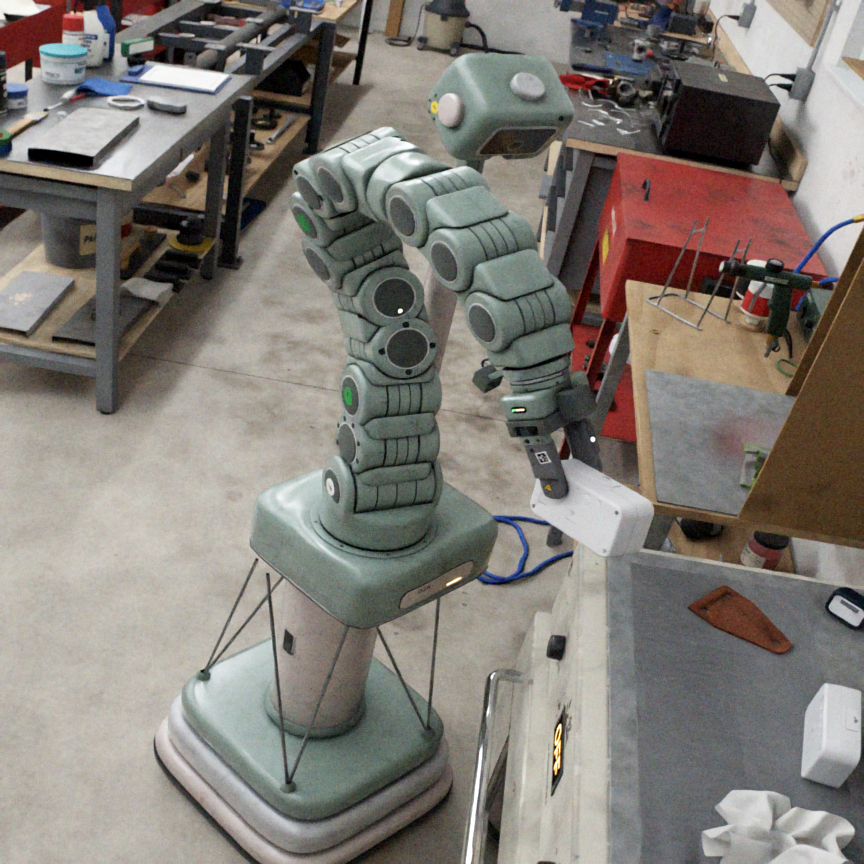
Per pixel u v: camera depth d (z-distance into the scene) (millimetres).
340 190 1235
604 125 3612
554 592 2812
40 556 2620
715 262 2757
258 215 4638
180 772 2055
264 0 5188
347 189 1224
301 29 4708
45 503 2794
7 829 1961
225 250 4127
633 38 5030
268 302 3955
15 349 3096
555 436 3470
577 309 3742
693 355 2207
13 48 3751
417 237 1140
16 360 3093
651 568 1552
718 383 2112
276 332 3771
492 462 3286
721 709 1328
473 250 1085
